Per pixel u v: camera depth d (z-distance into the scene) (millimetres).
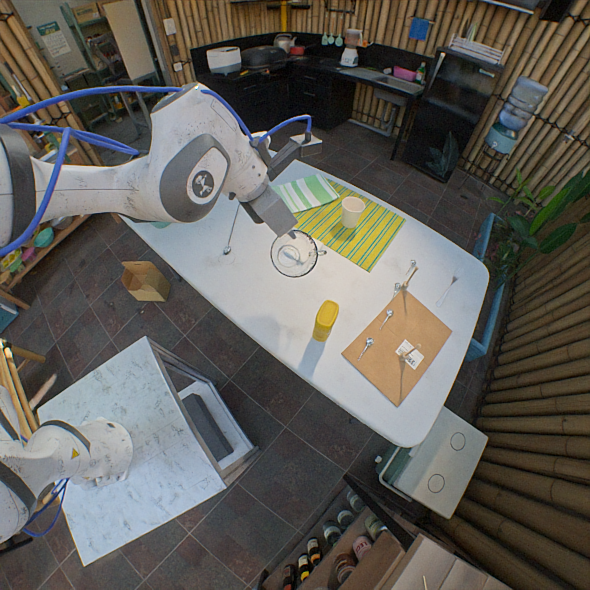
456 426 847
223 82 1844
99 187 246
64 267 1684
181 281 1608
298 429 1180
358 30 1745
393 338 654
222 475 503
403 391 582
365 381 603
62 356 1311
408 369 610
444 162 1983
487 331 1219
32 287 1584
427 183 2187
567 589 264
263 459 1100
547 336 912
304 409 1231
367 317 690
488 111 1739
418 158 2143
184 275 759
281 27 2214
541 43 1074
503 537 481
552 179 1711
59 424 344
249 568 811
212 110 241
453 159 1898
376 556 381
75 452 333
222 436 999
